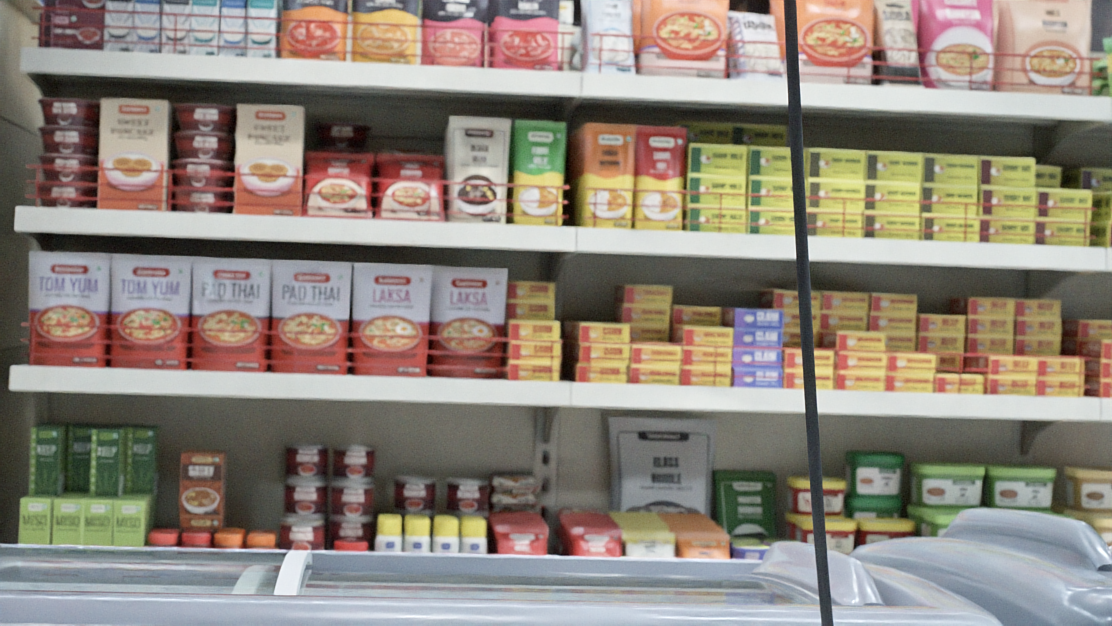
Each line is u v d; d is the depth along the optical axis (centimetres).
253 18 307.2
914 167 320.6
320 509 320.1
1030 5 325.0
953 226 321.7
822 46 316.7
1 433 339.7
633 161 317.5
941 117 340.8
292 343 310.9
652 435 345.3
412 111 344.7
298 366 310.7
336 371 312.1
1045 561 146.3
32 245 365.3
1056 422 339.7
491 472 346.9
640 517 338.8
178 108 310.8
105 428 315.5
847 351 317.6
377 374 312.2
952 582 157.9
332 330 311.9
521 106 346.4
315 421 343.6
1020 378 322.6
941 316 333.4
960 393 319.4
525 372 314.7
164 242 340.5
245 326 310.7
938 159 321.4
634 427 345.3
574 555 316.8
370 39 309.2
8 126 336.5
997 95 318.1
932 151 354.4
